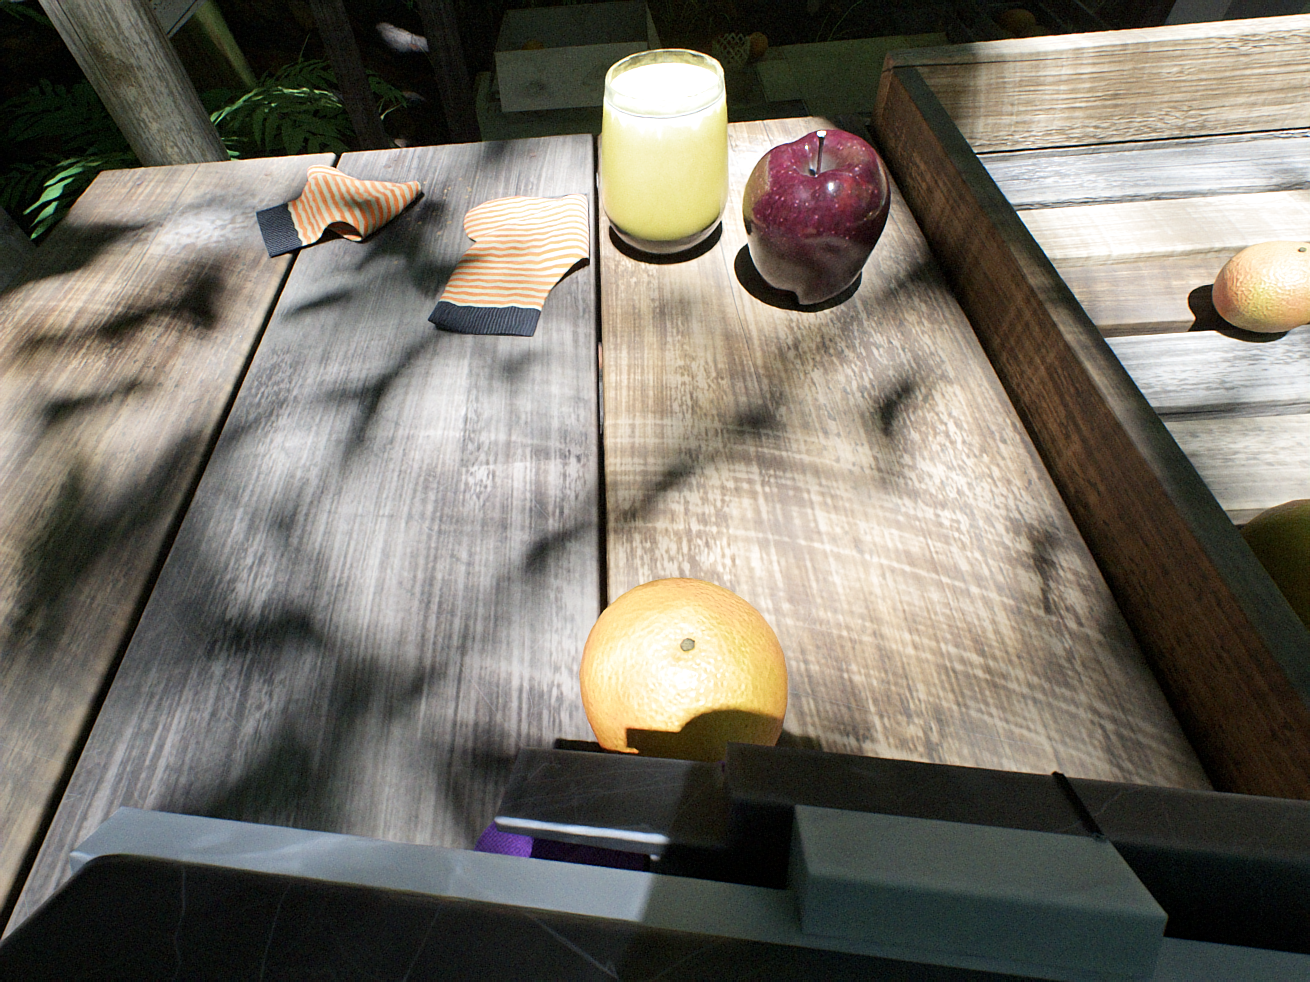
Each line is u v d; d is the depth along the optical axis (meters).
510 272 0.452
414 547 0.328
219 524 0.345
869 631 0.287
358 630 0.303
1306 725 0.211
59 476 0.372
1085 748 0.253
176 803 0.264
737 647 0.217
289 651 0.299
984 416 0.353
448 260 0.471
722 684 0.210
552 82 1.644
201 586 0.323
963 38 1.763
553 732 0.270
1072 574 0.296
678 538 0.322
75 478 0.370
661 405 0.375
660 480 0.343
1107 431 0.292
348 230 0.495
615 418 0.371
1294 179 0.502
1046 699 0.265
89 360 0.431
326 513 0.345
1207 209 0.488
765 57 1.897
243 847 0.053
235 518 0.347
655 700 0.210
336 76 1.305
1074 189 0.514
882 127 0.521
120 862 0.051
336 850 0.053
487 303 0.435
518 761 0.064
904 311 0.407
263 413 0.392
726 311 0.419
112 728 0.284
